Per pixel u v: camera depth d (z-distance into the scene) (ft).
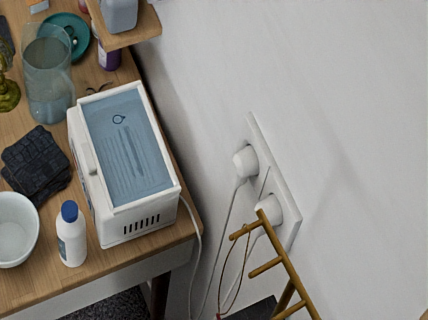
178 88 4.063
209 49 3.457
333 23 2.344
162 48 4.150
